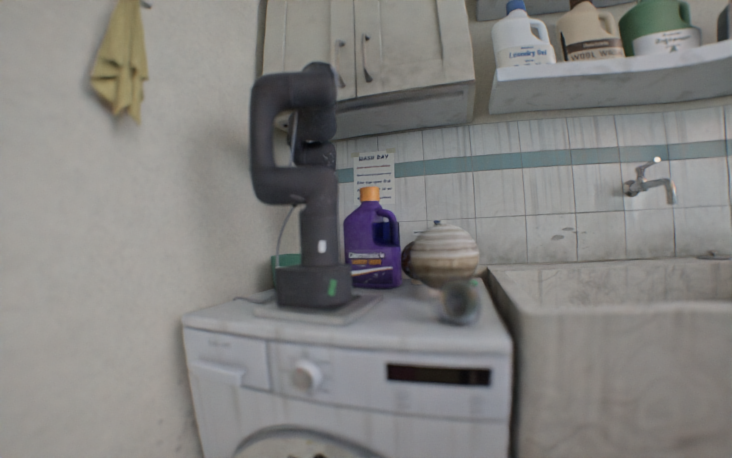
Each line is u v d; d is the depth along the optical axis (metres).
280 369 0.468
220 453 0.520
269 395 0.480
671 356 0.326
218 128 0.725
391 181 1.026
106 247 0.442
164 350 0.537
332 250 0.578
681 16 0.674
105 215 0.442
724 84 0.663
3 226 0.316
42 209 0.350
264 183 0.558
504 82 0.706
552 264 0.867
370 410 0.428
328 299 0.545
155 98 0.538
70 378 0.367
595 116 0.835
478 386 0.378
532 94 0.769
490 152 0.933
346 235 0.850
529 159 0.898
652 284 0.680
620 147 0.814
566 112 0.868
